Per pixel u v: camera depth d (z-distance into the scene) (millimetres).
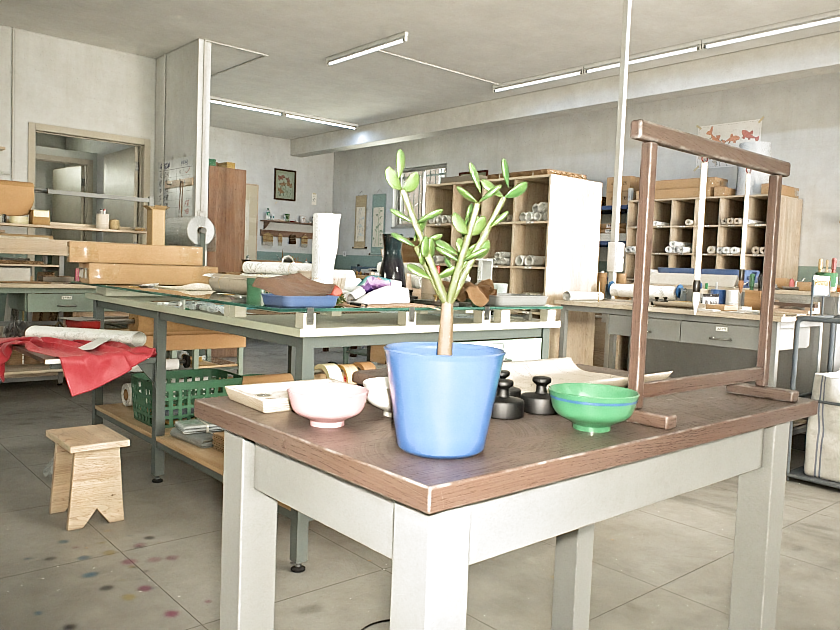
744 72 6418
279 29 6366
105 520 2637
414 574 700
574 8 5579
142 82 7391
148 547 2408
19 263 5076
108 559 2300
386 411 930
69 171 9069
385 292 2521
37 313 5403
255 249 11714
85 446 2508
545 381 990
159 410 3080
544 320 2933
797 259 6897
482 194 5028
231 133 11366
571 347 4838
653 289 4589
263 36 6583
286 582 2186
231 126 11100
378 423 887
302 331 2168
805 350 4123
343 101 9088
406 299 2591
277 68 7657
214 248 6984
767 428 1177
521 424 914
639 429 912
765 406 1115
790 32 5924
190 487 3054
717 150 1035
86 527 2562
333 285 2441
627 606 2117
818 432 3468
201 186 6819
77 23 6423
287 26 6277
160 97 7397
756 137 7202
